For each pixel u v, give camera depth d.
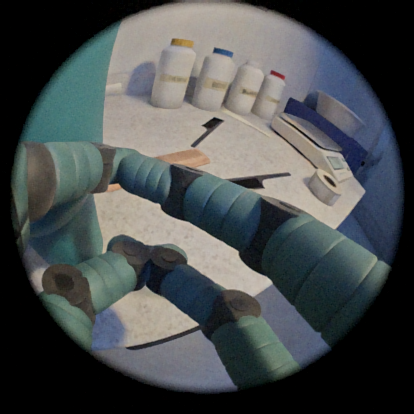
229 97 0.542
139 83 0.458
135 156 0.061
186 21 0.351
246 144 0.390
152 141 0.296
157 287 0.066
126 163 0.060
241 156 0.341
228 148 0.350
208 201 0.051
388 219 1.538
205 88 0.446
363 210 2.011
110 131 0.289
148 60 0.424
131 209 0.188
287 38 0.505
